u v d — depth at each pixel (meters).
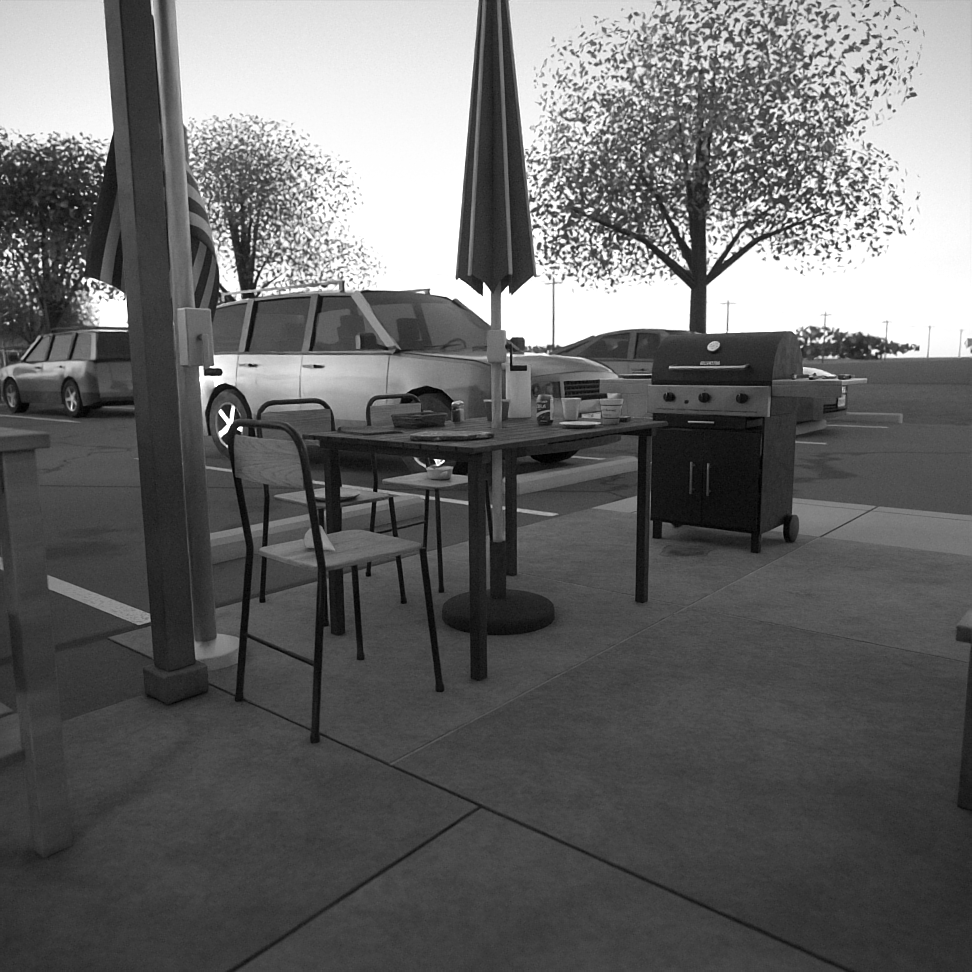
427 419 3.042
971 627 1.671
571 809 1.788
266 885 1.538
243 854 1.637
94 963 1.343
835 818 1.741
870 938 1.381
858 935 1.388
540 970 1.316
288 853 1.638
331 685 2.490
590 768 1.966
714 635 2.903
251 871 1.581
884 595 3.367
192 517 2.629
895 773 1.927
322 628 2.103
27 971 1.326
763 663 2.631
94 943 1.389
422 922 1.432
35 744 1.594
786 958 1.337
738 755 2.023
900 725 2.178
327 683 2.506
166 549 2.331
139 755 2.057
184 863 1.609
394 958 1.346
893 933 1.392
